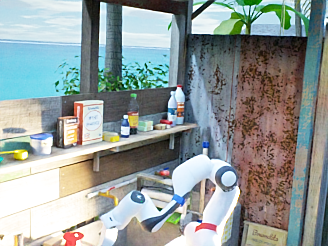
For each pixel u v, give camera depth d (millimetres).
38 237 2532
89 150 2496
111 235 2024
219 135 3552
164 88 3414
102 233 2081
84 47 2740
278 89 3271
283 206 3333
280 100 3260
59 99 2528
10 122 2269
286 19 9838
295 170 3166
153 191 3035
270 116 3315
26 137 2367
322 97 3102
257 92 3350
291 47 3191
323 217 3445
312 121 3112
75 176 2719
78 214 2787
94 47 2743
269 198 3387
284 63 3216
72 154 2388
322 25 3007
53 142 2533
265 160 3366
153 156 3410
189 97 3654
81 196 2788
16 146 2320
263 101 3340
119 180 3093
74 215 2758
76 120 2522
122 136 2838
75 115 2577
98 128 2672
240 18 9068
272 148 3342
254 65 3342
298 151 3141
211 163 2122
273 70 3264
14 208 2362
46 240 2524
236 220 3331
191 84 3637
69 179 2679
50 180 2551
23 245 2224
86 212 2847
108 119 2909
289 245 3248
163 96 3417
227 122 3511
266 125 3335
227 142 3520
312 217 3227
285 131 3276
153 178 2998
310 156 3187
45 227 2567
